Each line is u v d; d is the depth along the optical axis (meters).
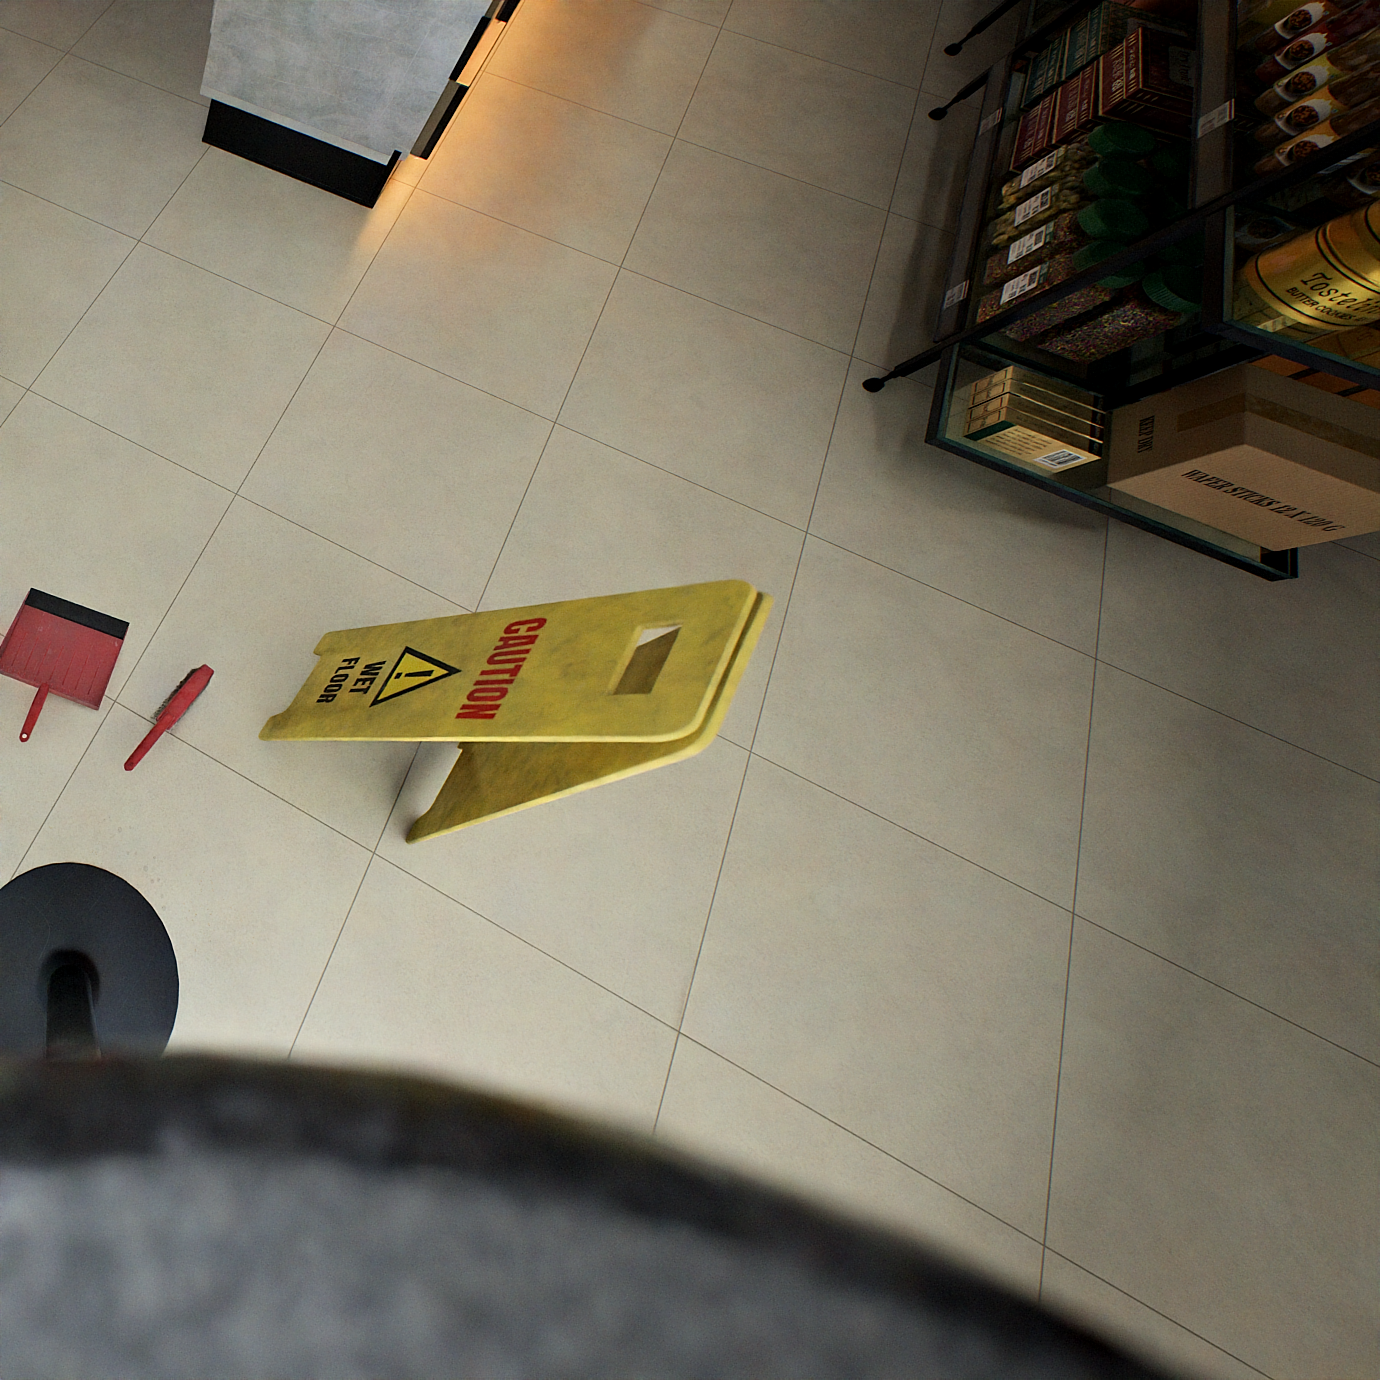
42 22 1.692
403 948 0.969
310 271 1.405
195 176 1.503
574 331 1.345
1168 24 1.269
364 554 1.183
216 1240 0.066
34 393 1.306
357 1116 0.073
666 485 1.224
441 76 1.193
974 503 1.206
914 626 1.128
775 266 1.398
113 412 1.289
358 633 1.019
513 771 0.767
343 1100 0.075
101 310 1.375
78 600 1.158
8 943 0.963
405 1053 0.925
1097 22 1.284
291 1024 0.938
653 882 0.996
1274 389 0.963
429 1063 0.921
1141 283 1.064
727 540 1.185
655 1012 0.939
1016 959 0.957
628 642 0.566
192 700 1.037
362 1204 0.067
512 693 0.642
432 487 1.227
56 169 1.514
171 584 1.166
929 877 0.995
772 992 0.946
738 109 1.561
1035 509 1.201
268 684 1.104
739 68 1.609
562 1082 0.912
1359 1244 0.845
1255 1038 0.922
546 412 1.280
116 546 1.192
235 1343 0.063
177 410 1.289
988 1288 0.068
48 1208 0.067
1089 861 1.001
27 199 1.483
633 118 1.554
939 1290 0.066
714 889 0.992
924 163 1.496
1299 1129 0.886
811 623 1.132
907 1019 0.933
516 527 1.198
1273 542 1.007
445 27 1.132
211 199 1.478
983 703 1.083
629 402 1.286
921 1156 0.880
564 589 1.157
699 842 1.015
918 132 1.529
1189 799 1.030
